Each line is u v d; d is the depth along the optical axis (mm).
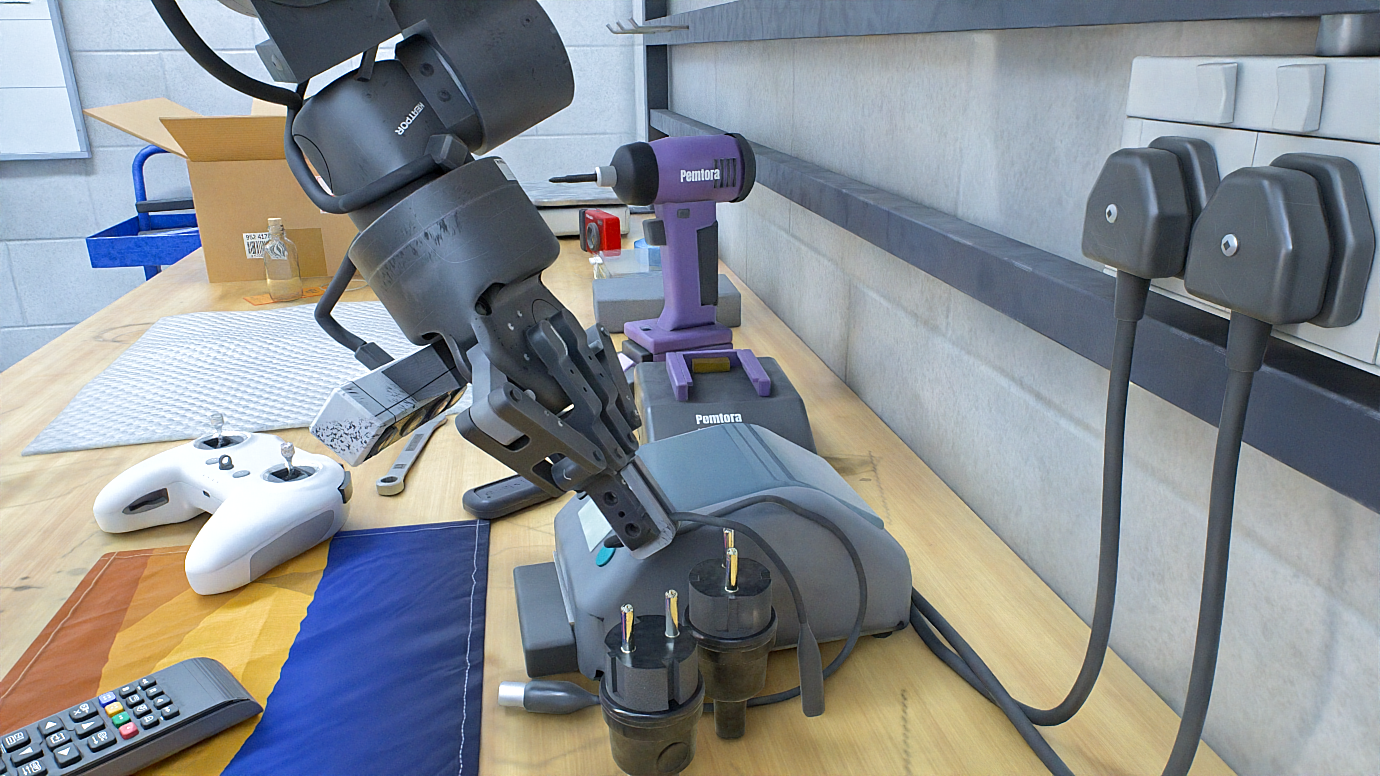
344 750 420
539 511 639
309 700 453
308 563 574
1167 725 432
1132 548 467
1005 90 557
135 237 1850
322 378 887
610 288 1065
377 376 399
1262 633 386
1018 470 573
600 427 394
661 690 351
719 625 397
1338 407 291
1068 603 528
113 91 2077
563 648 461
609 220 1370
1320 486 352
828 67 866
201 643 498
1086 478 502
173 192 2165
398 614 521
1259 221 275
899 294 738
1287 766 378
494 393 344
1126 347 358
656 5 1678
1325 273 271
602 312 1025
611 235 1377
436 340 401
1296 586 367
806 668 415
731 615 393
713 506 451
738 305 1044
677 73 1663
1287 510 368
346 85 362
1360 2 267
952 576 555
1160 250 327
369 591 544
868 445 738
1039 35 517
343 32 351
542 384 375
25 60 2013
